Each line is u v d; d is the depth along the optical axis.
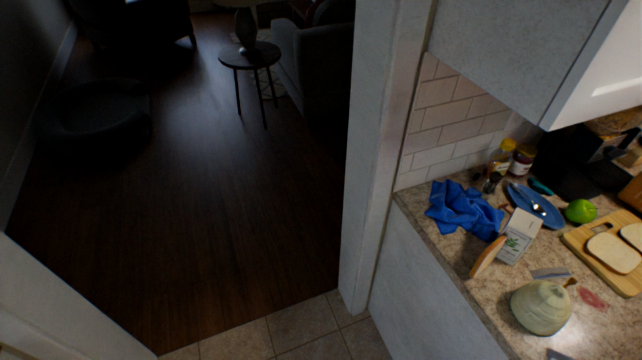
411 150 0.904
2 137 2.205
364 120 0.853
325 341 1.555
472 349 0.843
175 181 2.297
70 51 3.746
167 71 3.466
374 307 1.555
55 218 2.041
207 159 2.472
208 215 2.086
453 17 0.601
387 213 1.104
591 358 0.685
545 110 0.483
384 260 1.264
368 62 0.747
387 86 0.712
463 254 0.861
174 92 3.162
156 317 1.618
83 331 0.984
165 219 2.055
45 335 0.832
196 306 1.662
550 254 0.867
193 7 4.747
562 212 0.974
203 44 3.987
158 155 2.492
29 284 0.815
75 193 2.195
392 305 1.315
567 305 0.668
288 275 1.797
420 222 0.935
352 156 1.008
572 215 0.922
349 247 1.319
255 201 2.180
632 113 0.841
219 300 1.687
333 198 2.215
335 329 1.596
